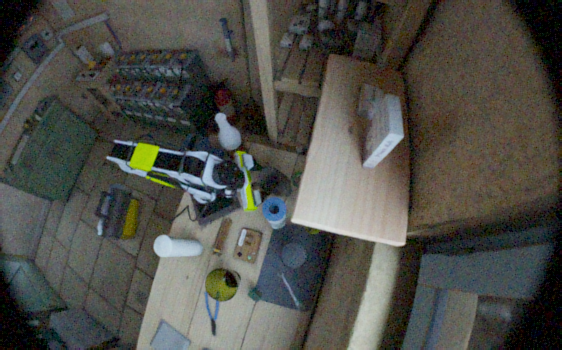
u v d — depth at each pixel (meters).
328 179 0.277
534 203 0.094
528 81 0.083
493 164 0.124
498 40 0.117
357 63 0.370
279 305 0.623
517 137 0.097
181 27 1.198
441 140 0.221
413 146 0.293
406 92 0.349
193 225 0.752
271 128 0.805
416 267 0.328
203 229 0.745
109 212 1.331
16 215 1.683
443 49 0.241
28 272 1.179
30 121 1.215
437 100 0.245
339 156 0.290
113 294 1.362
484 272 0.158
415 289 0.310
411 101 0.322
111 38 1.354
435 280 0.247
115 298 1.348
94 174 1.868
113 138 2.045
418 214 0.236
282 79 0.552
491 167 0.127
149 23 1.174
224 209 0.760
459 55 0.199
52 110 1.352
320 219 0.257
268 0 0.344
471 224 0.184
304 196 0.270
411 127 0.310
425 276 0.276
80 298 1.314
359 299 0.327
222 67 1.534
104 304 1.314
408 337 0.244
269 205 0.515
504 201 0.112
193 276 0.674
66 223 1.637
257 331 0.590
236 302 0.635
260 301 0.635
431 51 0.272
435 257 0.269
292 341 0.570
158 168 0.461
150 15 1.105
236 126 1.987
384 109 0.218
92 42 1.416
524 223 0.142
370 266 0.343
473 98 0.167
